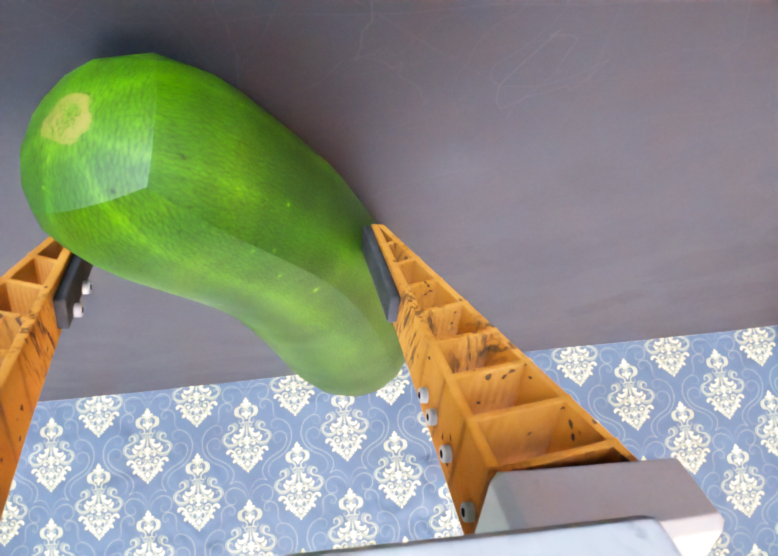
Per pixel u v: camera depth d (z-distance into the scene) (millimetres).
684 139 168
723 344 565
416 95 134
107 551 511
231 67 118
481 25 113
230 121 99
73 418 540
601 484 74
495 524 72
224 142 96
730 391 554
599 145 167
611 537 52
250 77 121
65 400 544
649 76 136
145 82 91
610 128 158
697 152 178
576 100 143
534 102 142
